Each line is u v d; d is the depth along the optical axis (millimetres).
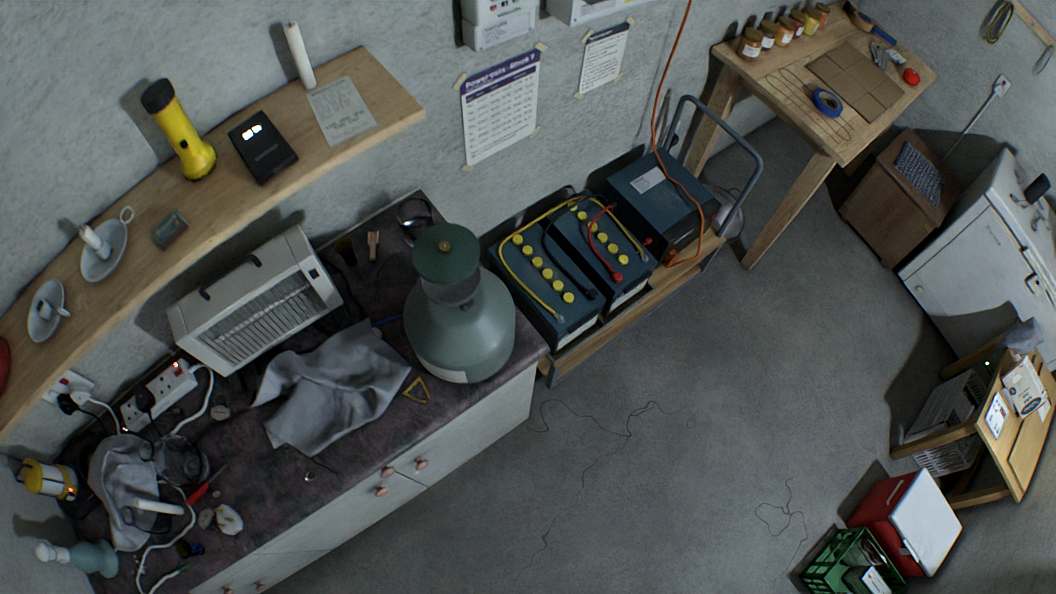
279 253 860
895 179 1877
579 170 1688
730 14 1428
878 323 2109
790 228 2296
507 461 1812
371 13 734
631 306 1685
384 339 1057
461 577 1625
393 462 1110
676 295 2115
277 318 1010
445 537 1684
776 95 1446
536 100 1230
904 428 1893
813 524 1724
